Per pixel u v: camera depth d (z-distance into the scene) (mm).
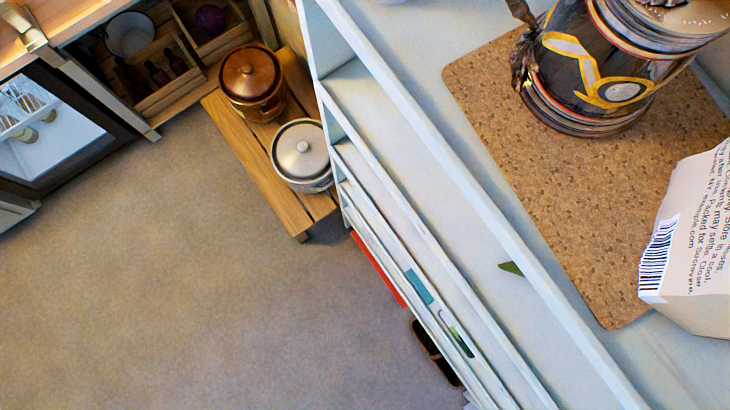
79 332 2046
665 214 377
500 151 405
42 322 2055
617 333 379
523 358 645
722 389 370
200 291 2072
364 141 704
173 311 2058
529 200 396
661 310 362
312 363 2012
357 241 1869
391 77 411
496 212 388
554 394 636
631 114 383
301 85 1964
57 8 1353
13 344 2039
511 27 429
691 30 273
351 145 1016
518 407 907
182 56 2138
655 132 406
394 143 703
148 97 1967
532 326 653
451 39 428
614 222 392
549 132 407
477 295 661
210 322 2048
